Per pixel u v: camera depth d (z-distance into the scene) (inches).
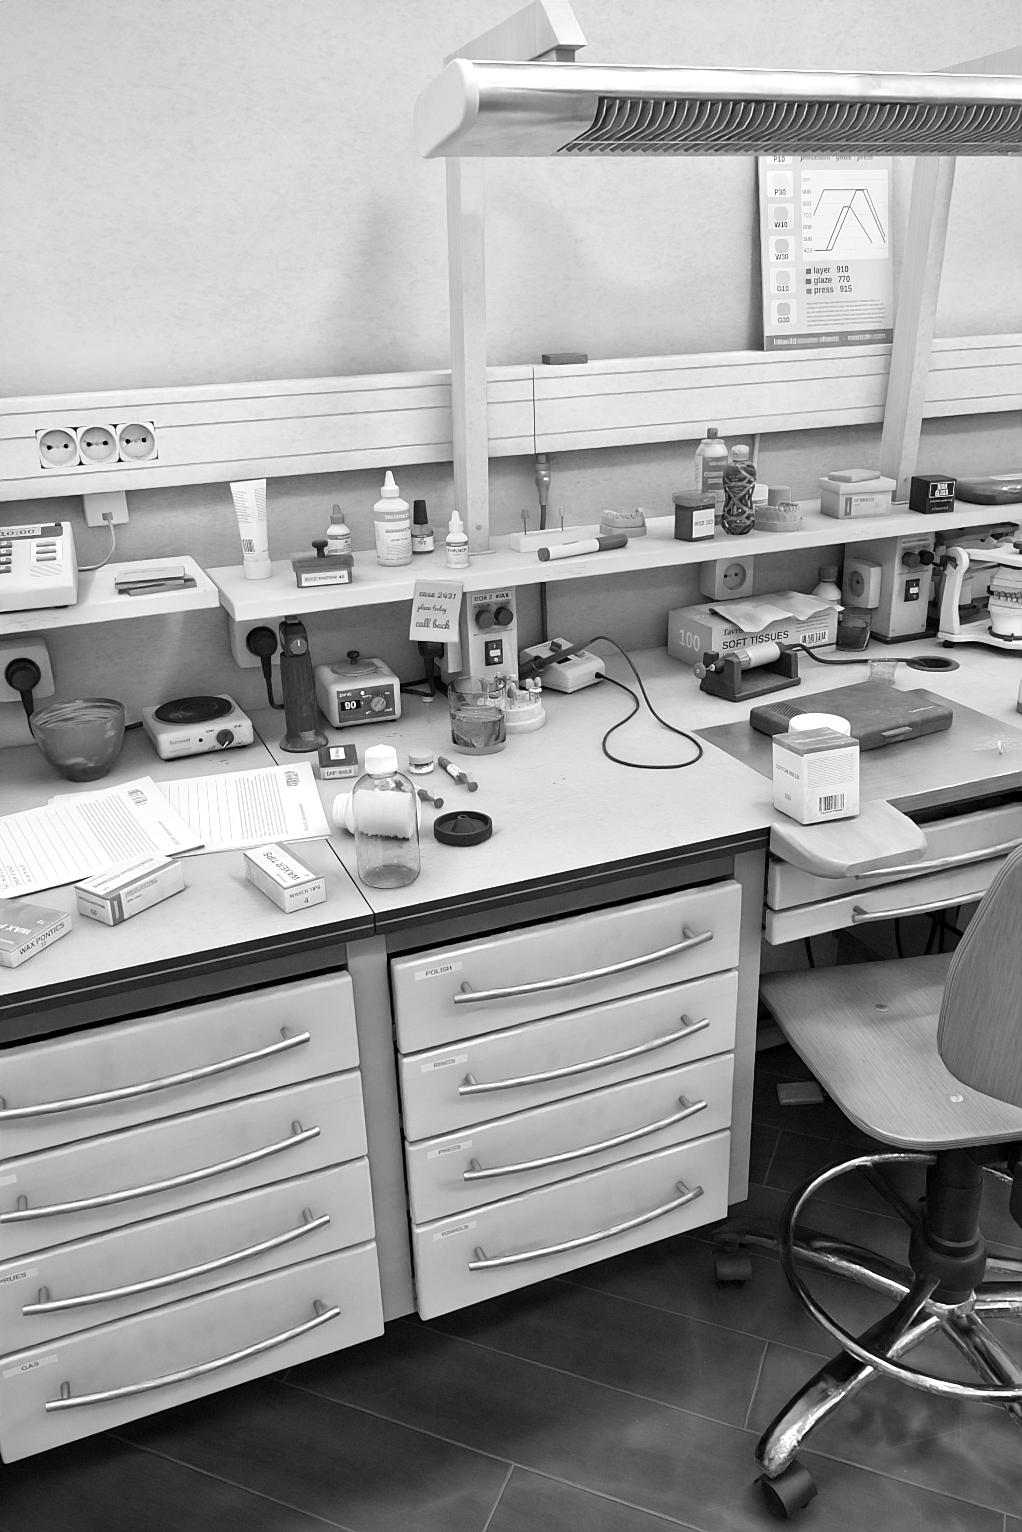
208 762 59.56
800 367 70.03
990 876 58.16
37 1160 44.09
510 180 62.63
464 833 49.75
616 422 66.84
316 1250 50.31
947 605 72.16
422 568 61.08
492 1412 62.52
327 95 58.07
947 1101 52.31
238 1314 49.89
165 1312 48.49
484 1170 51.05
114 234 56.64
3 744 62.51
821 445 75.10
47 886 47.48
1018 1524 56.13
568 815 52.46
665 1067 54.33
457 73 43.46
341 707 62.50
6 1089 42.68
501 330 65.09
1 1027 42.80
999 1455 59.38
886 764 56.50
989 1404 62.03
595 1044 52.30
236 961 43.53
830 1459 59.47
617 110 46.53
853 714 59.63
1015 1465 58.86
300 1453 60.69
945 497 69.64
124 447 58.10
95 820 53.15
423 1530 56.77
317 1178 49.10
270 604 56.30
